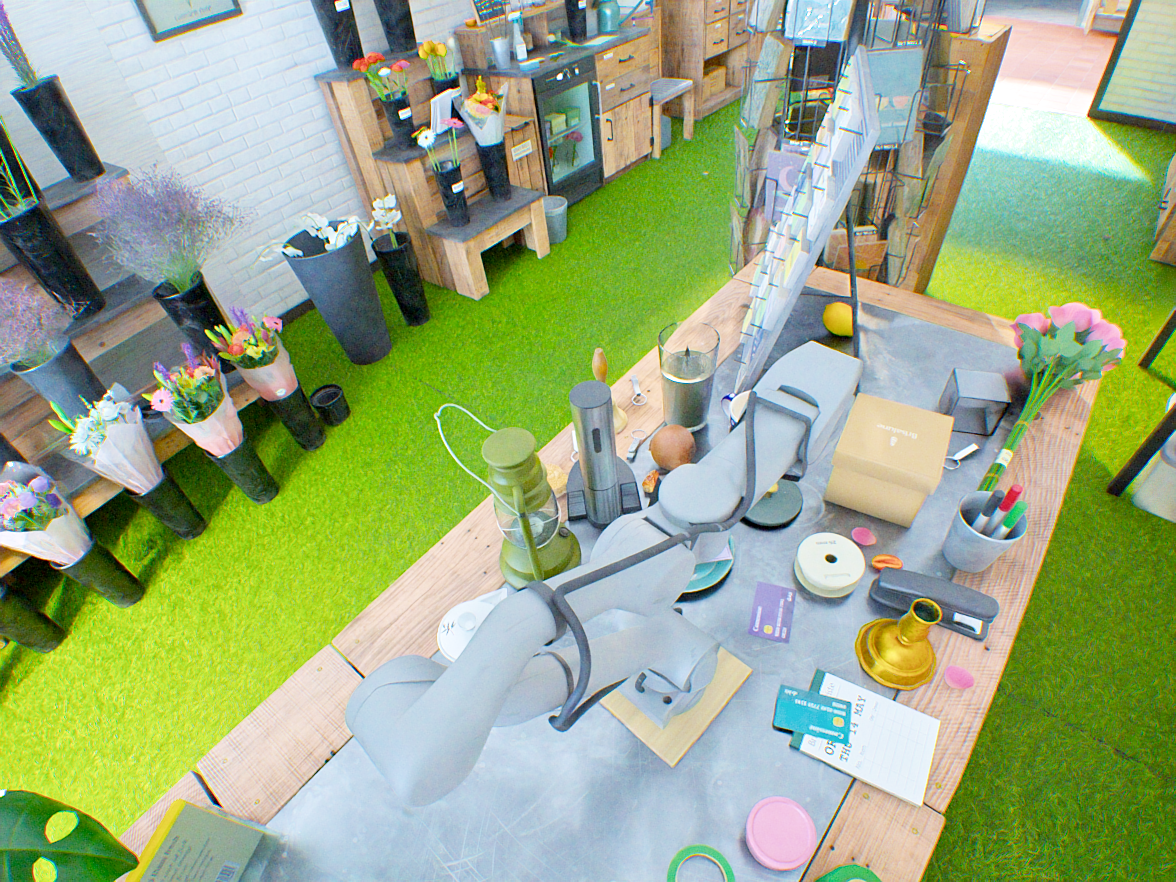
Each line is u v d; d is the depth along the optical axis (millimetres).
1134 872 1190
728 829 611
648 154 4205
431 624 822
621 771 664
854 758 635
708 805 629
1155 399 2127
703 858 595
